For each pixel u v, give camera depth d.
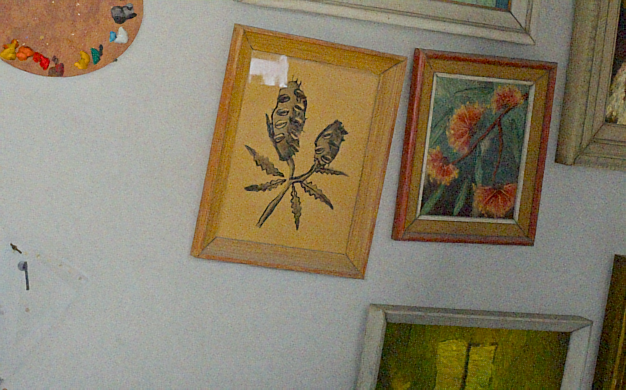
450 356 2.974
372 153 2.910
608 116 3.053
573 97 3.010
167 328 2.847
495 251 3.029
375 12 2.881
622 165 3.036
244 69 2.826
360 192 2.913
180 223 2.840
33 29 2.735
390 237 2.961
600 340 3.097
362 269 2.910
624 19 3.047
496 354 3.003
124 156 2.803
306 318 2.923
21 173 2.753
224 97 2.812
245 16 2.850
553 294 3.075
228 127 2.821
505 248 3.035
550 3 3.029
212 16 2.832
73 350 2.800
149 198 2.821
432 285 2.994
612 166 3.024
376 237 2.953
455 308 3.012
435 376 2.969
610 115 3.055
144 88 2.806
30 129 2.753
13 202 2.752
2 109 2.737
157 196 2.825
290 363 2.920
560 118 3.051
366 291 2.955
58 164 2.771
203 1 2.826
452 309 2.977
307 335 2.926
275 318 2.906
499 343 3.002
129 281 2.821
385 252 2.960
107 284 2.810
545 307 3.071
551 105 2.994
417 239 2.941
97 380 2.816
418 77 2.911
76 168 2.780
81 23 2.758
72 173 2.779
